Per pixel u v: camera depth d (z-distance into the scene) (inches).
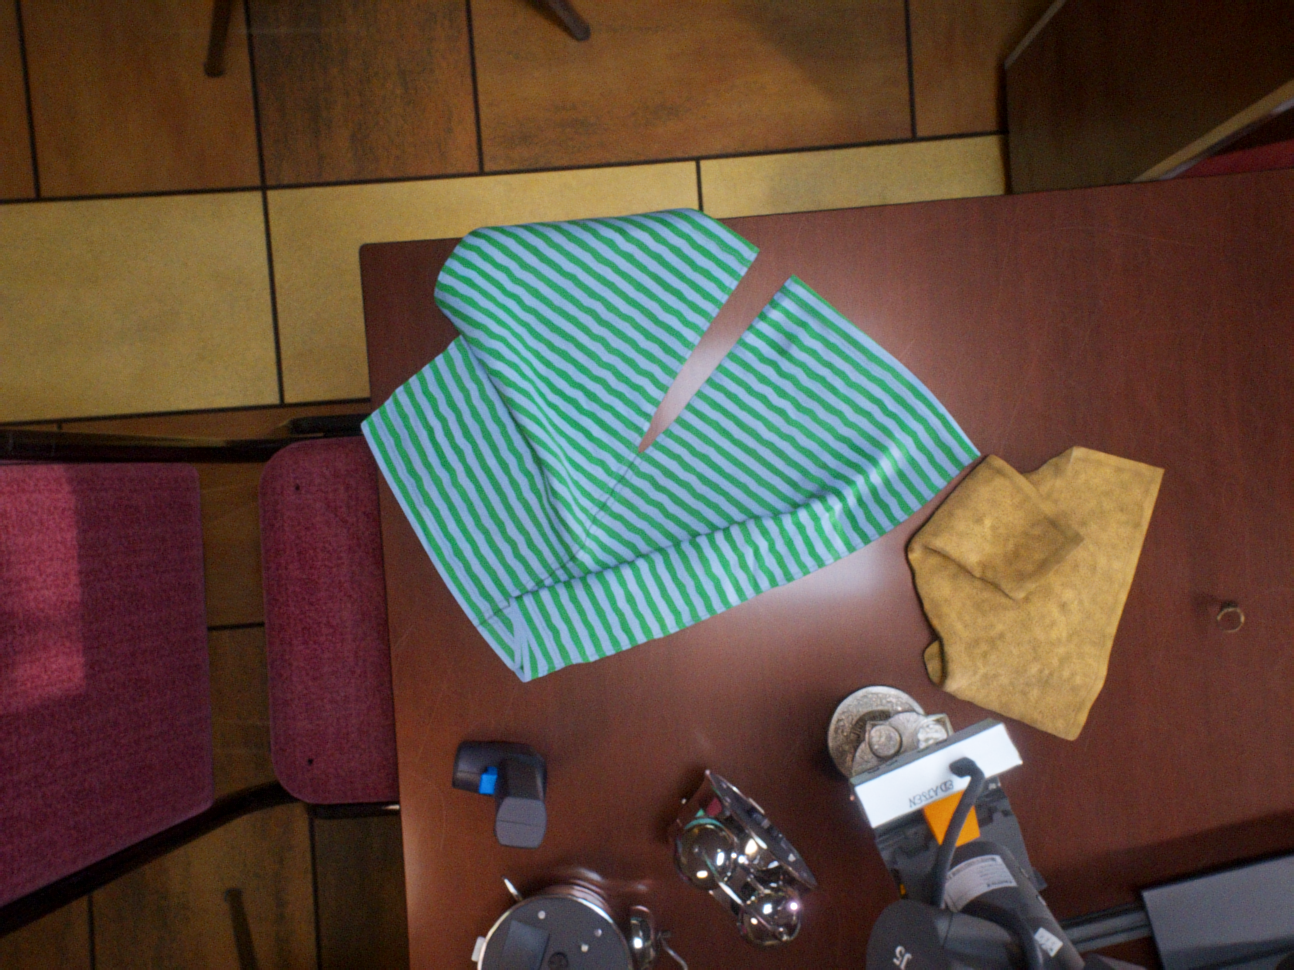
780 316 39.26
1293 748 39.35
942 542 38.20
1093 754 39.35
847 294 39.35
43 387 68.87
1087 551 38.79
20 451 40.03
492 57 68.87
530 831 33.05
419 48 68.87
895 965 25.09
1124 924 38.55
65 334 68.87
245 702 68.87
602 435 39.26
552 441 38.47
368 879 68.87
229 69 68.87
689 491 39.26
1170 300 39.35
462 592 39.27
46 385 68.87
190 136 68.87
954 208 39.35
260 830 68.87
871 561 39.35
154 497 45.37
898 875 29.59
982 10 68.87
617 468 39.26
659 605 38.77
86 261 68.87
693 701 39.35
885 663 39.35
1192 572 39.35
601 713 39.35
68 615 40.68
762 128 68.87
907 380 39.26
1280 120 41.48
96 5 68.87
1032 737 39.35
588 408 39.26
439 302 38.94
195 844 68.87
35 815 38.93
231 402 68.87
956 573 38.98
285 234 68.87
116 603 43.00
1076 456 39.10
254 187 68.96
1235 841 39.35
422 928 39.35
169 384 68.87
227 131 68.87
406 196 68.87
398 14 68.87
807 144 68.87
